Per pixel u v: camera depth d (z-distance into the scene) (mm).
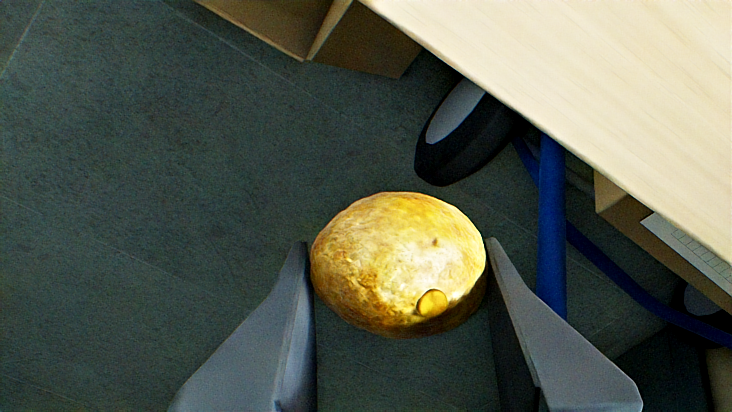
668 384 1280
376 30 835
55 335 1359
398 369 1441
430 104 1054
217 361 191
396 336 231
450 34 257
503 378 236
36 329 1347
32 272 1254
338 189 1150
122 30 972
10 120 1058
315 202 1166
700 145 290
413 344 1394
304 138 1087
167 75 1016
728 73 269
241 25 801
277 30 831
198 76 1018
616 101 276
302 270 221
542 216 785
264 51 995
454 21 254
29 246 1215
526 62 265
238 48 992
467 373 1453
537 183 850
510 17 254
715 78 271
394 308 218
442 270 218
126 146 1091
